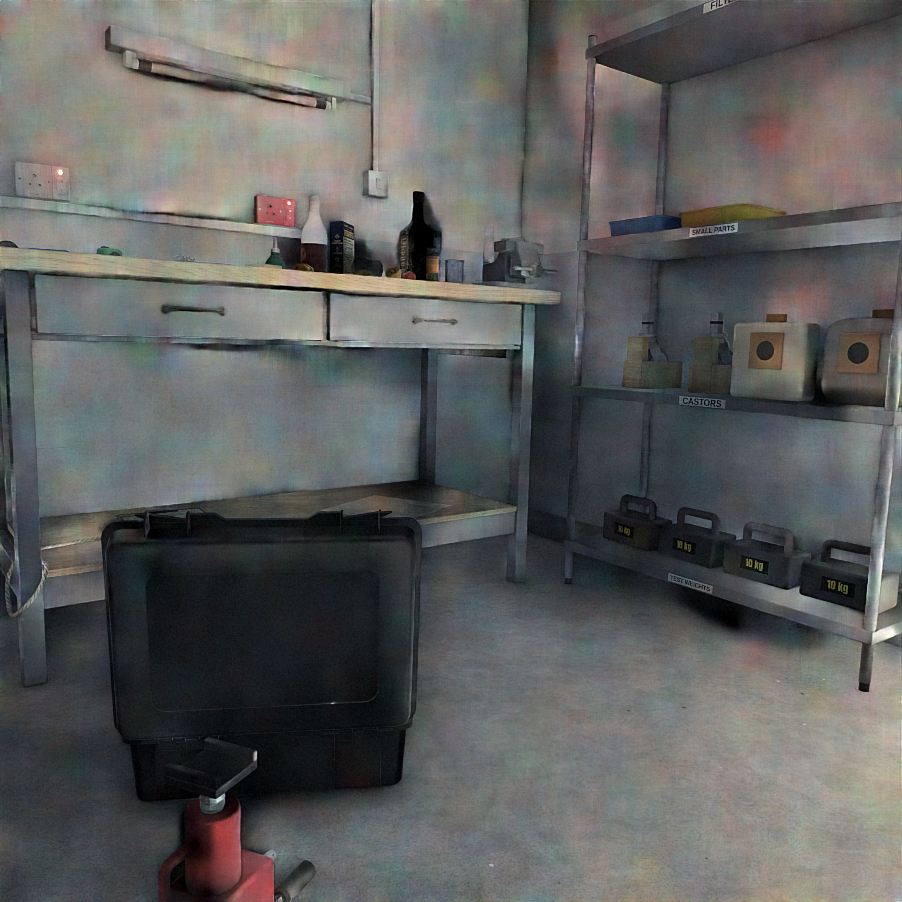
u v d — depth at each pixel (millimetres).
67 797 1270
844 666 1877
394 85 2665
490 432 3100
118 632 1118
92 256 1582
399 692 1209
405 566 1160
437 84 2765
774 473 2266
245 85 2326
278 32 2408
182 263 1688
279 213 2450
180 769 839
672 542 2270
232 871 866
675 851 1171
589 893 1077
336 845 1166
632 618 2173
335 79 2537
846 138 2047
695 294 2445
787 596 1947
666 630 2087
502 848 1168
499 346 2326
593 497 2843
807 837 1213
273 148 2442
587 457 2856
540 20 2917
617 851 1168
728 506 2395
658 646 1974
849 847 1191
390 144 2683
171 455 2369
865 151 2011
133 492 2316
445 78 2782
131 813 1231
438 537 2274
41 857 1123
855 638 1741
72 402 2189
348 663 1185
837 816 1270
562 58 2839
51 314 1600
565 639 2005
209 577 1120
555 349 2955
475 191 2918
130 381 2273
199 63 2224
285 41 2424
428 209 2805
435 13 2726
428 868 1120
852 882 1112
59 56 2070
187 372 2367
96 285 1644
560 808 1273
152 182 2244
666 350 2546
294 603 1149
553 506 3014
